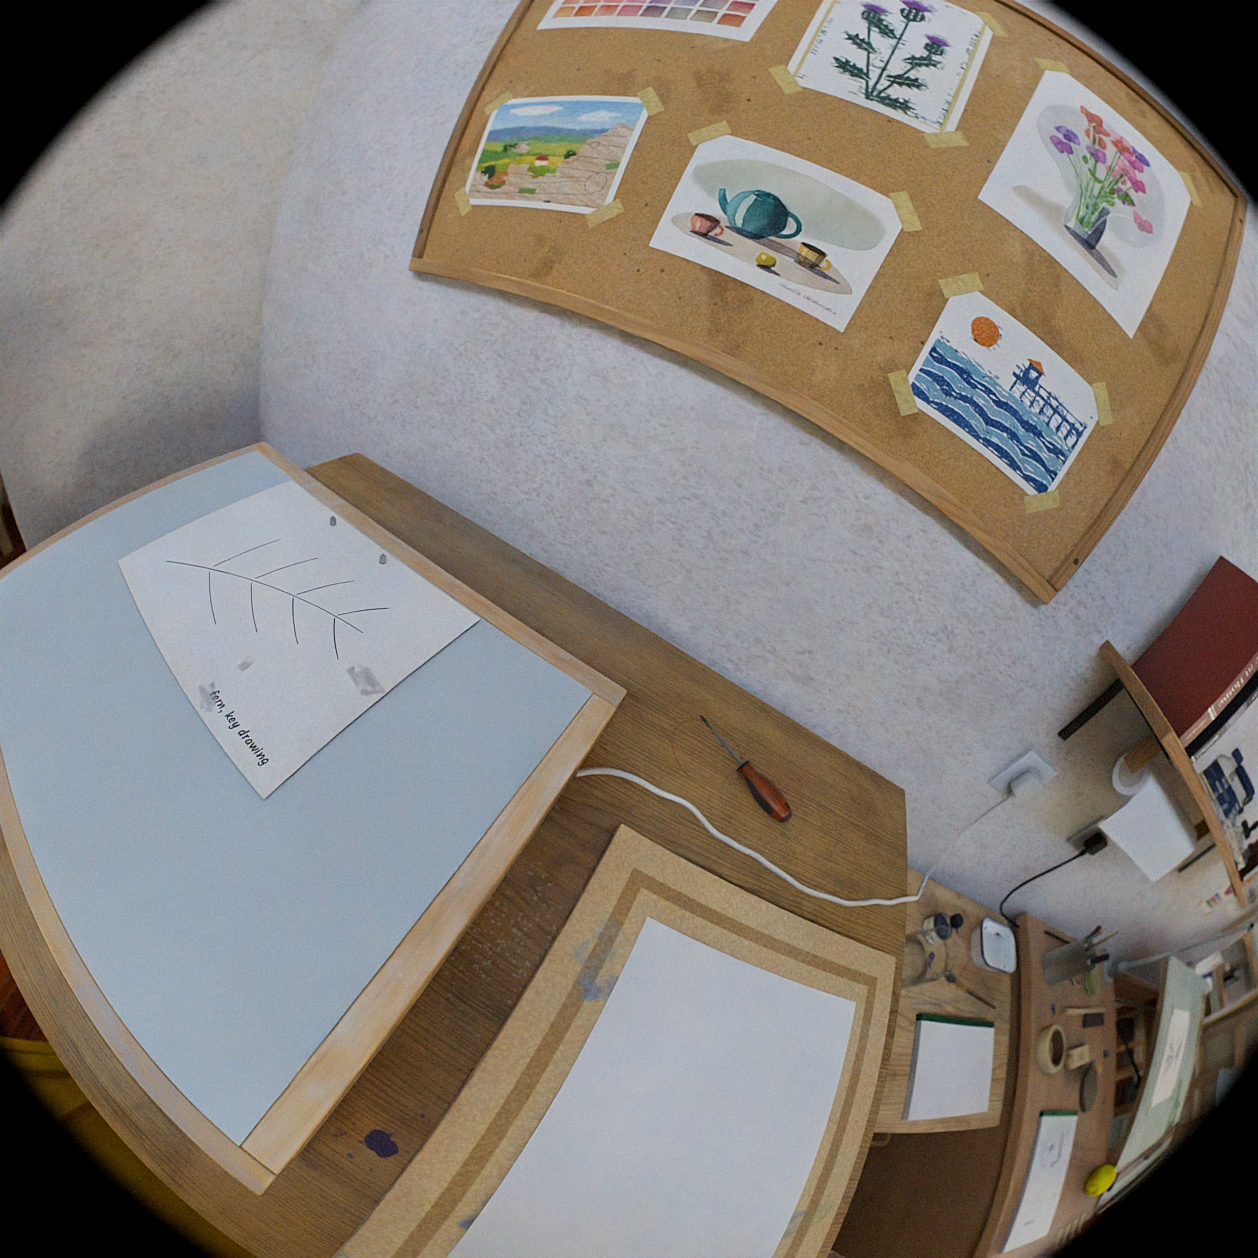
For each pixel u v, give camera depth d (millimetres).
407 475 620
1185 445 169
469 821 222
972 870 558
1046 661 363
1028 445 272
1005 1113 218
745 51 152
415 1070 153
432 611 321
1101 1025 295
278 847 162
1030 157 110
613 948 254
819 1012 247
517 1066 172
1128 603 280
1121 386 189
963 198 179
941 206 194
